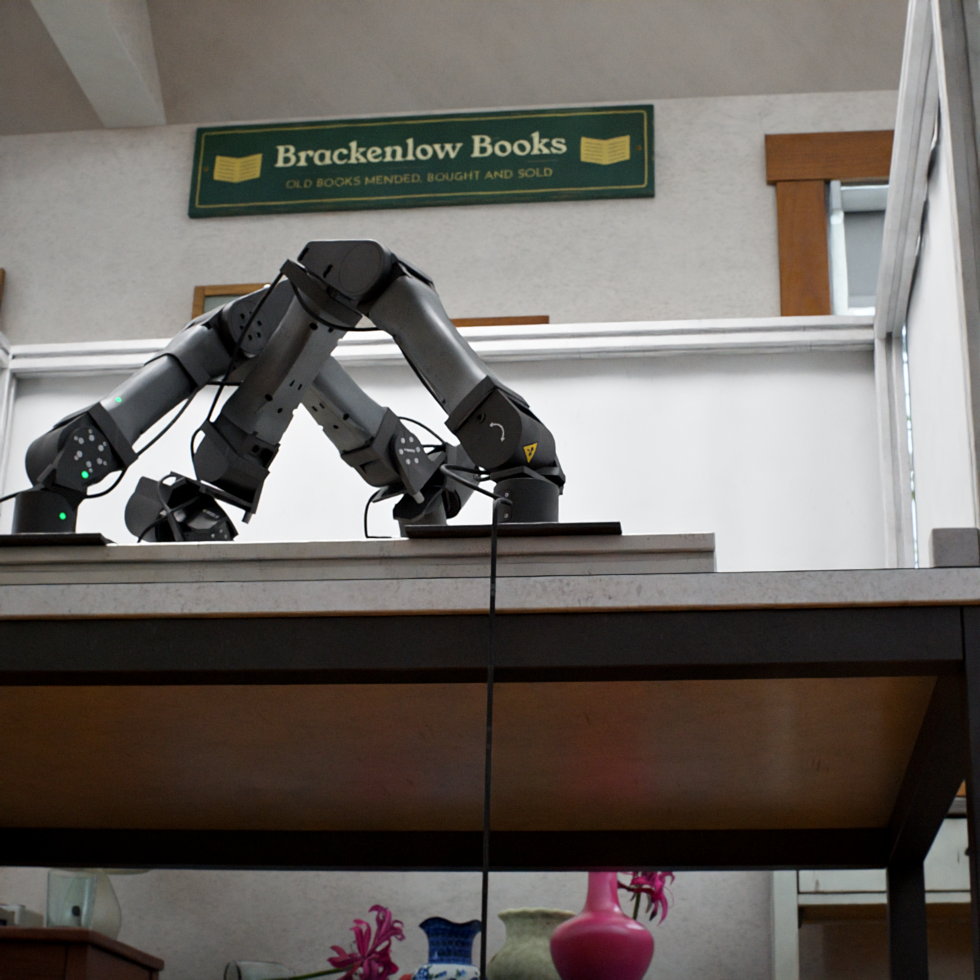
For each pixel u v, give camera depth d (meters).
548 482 1.692
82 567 1.662
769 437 2.722
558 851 2.481
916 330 2.550
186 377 1.902
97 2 3.361
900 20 3.509
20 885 3.223
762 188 3.534
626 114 3.605
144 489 1.976
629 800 2.300
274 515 2.772
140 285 3.625
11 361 2.872
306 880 3.166
